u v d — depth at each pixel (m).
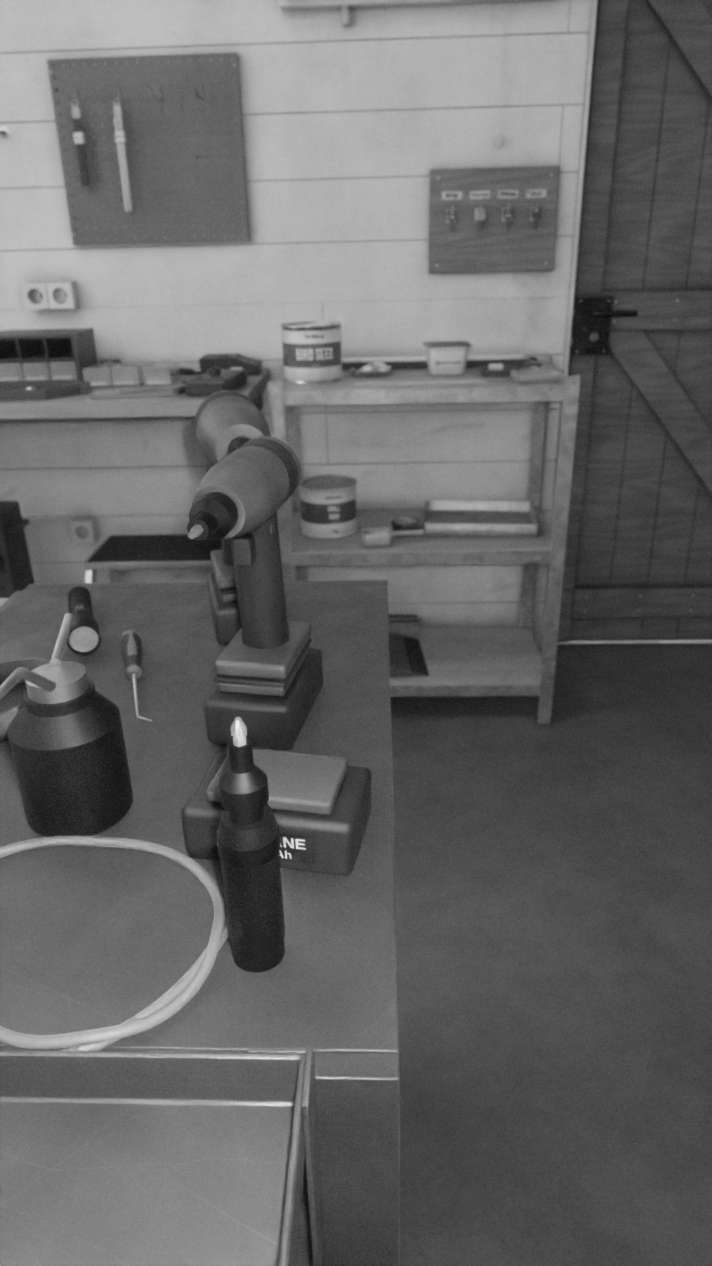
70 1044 0.432
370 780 0.596
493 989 1.518
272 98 2.077
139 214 2.174
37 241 2.229
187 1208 0.357
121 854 0.582
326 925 0.517
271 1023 0.453
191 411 1.906
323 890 0.545
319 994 0.470
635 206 2.240
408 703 2.457
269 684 0.684
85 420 2.422
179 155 2.116
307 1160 0.380
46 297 2.245
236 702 0.686
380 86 2.059
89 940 0.511
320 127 2.100
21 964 0.495
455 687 2.304
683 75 2.115
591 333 2.335
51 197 2.184
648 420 2.470
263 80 2.062
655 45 2.091
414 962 1.579
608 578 2.678
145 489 2.501
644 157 2.192
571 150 2.103
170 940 0.509
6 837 0.602
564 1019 1.456
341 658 0.846
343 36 2.019
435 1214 1.169
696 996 1.493
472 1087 1.343
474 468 2.443
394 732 2.315
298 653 0.717
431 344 2.115
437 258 2.201
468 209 2.151
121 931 0.517
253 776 0.439
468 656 2.454
